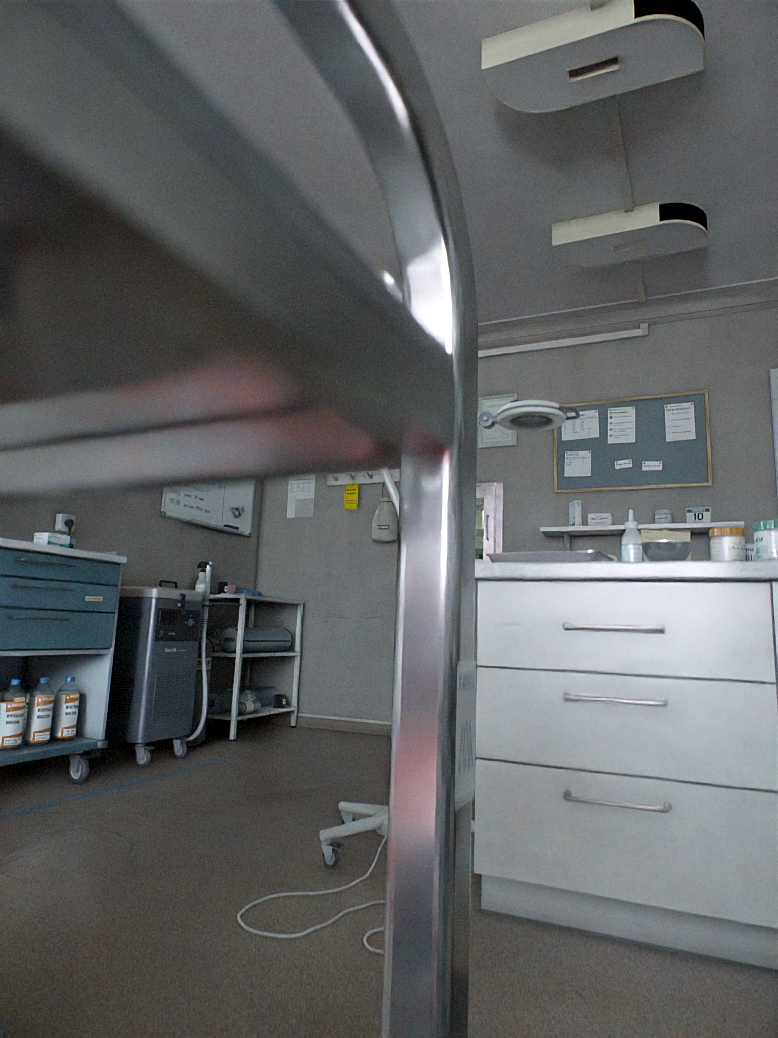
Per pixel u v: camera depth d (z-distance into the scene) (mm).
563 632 1486
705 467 3532
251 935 1363
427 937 212
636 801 1369
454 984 212
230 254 130
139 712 2903
